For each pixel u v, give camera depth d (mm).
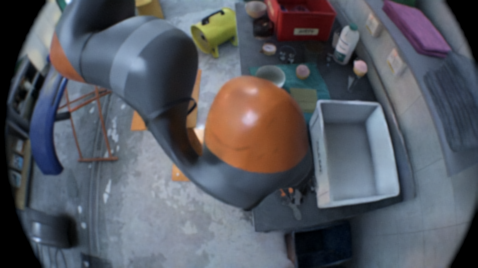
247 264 1434
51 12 1975
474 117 217
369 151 816
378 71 893
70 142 1845
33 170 1699
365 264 1014
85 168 1731
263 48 1005
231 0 2670
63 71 264
